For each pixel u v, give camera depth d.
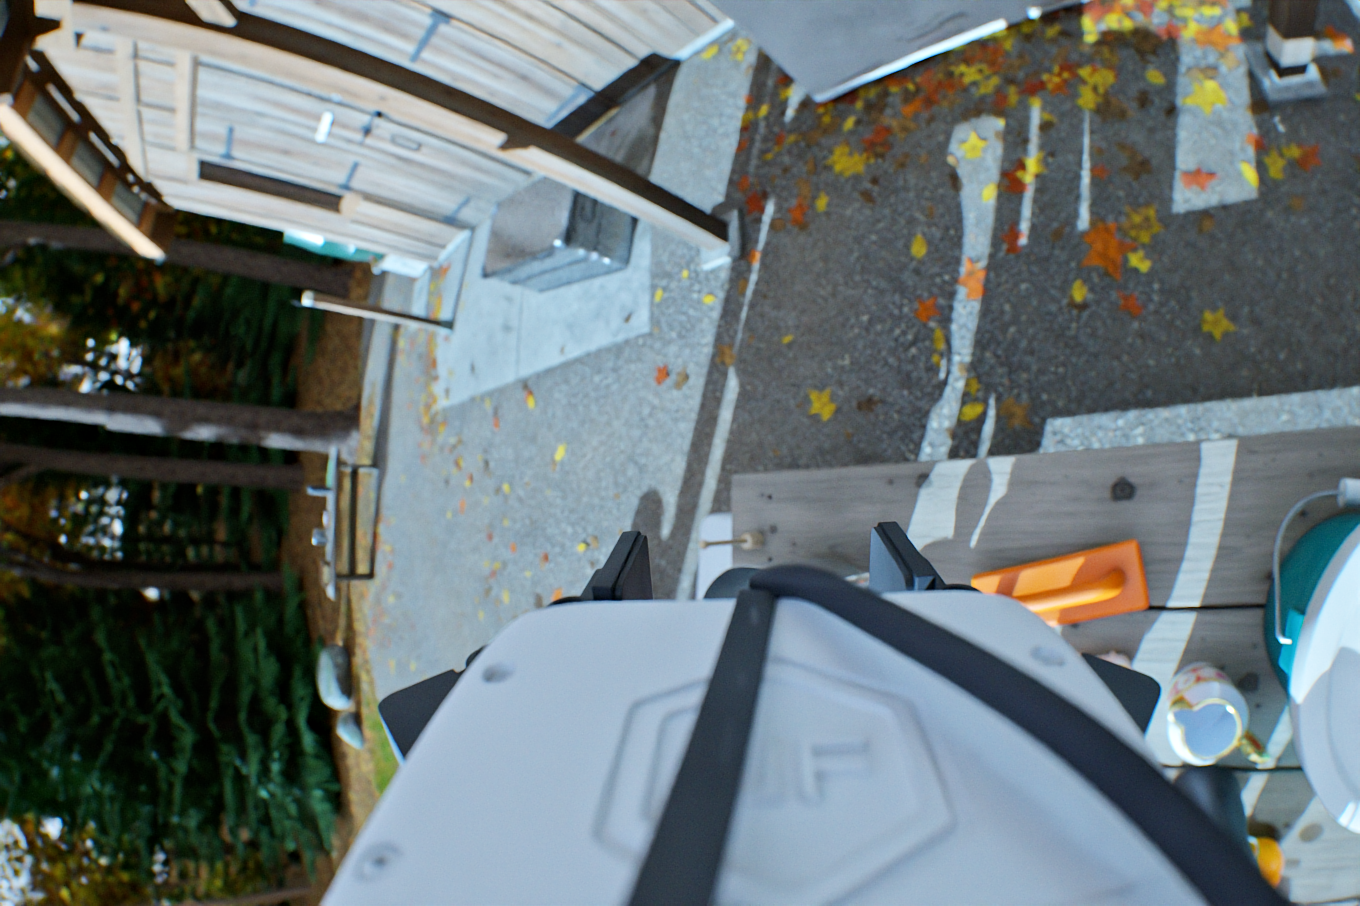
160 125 1.894
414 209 3.261
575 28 1.892
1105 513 0.405
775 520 0.674
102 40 1.200
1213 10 0.689
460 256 3.783
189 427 4.500
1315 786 0.138
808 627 0.080
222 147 2.243
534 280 2.555
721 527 1.330
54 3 0.386
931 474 0.535
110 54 1.288
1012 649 0.067
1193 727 0.313
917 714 0.058
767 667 0.070
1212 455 0.337
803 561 0.549
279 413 5.247
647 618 0.087
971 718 0.055
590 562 2.258
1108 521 0.403
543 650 0.080
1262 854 0.214
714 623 0.084
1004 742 0.050
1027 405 1.116
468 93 1.109
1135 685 0.078
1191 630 0.335
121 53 1.313
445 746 0.059
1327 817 0.191
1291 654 0.188
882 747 0.054
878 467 0.580
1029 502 0.459
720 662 0.068
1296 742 0.162
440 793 0.051
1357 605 0.145
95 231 4.670
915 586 0.117
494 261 2.454
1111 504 0.402
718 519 1.340
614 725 0.061
